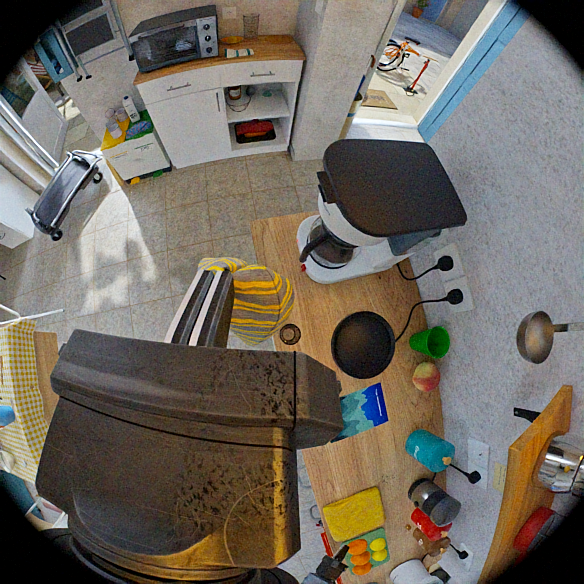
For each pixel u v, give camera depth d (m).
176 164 1.500
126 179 1.463
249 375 0.065
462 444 0.489
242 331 0.180
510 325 0.352
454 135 0.381
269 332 0.188
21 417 0.466
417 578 0.322
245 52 0.833
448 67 1.353
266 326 0.175
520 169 0.262
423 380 0.536
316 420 0.059
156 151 1.330
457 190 0.430
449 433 0.552
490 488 0.344
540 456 0.157
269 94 1.288
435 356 0.518
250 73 0.951
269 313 0.163
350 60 0.891
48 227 1.153
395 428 0.561
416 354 0.614
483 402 0.426
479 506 0.361
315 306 0.605
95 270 1.358
